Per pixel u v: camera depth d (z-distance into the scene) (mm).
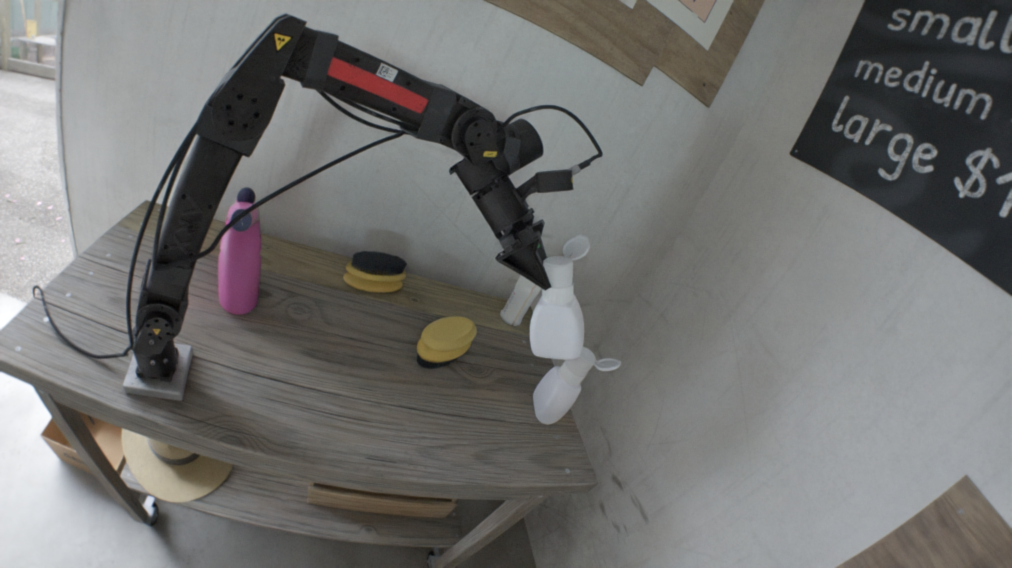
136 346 290
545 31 646
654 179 890
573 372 601
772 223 721
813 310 589
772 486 556
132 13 399
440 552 1047
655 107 777
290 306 594
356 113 675
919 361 363
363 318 660
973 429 251
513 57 670
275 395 448
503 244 427
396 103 339
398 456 469
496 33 635
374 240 848
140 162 583
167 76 506
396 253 879
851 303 512
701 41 673
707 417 765
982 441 233
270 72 236
